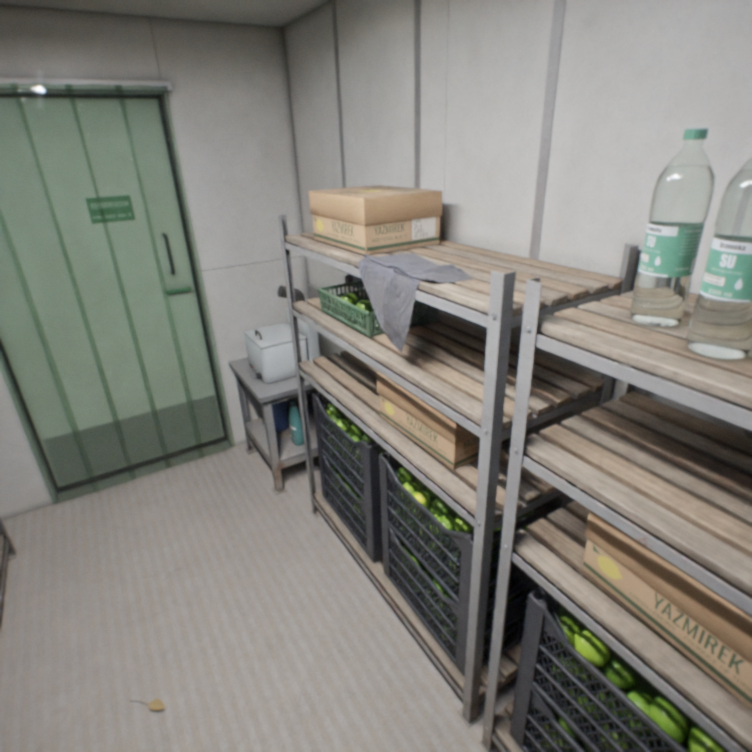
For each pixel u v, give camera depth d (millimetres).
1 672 1834
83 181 2344
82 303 2521
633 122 1126
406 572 1850
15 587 2193
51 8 2009
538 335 934
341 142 2266
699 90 999
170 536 2451
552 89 1279
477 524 1259
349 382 2006
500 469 1441
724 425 1119
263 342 2550
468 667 1507
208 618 2013
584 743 1258
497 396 1090
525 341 962
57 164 2271
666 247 832
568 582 1067
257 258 2824
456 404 1236
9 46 1991
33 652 1901
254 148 2609
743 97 940
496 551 1495
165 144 2465
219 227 2657
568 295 1121
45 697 1741
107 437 2820
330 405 2236
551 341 911
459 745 1557
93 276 2504
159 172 2495
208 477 2879
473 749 1544
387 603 2047
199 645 1904
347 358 2255
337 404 1903
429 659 1819
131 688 1759
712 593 826
